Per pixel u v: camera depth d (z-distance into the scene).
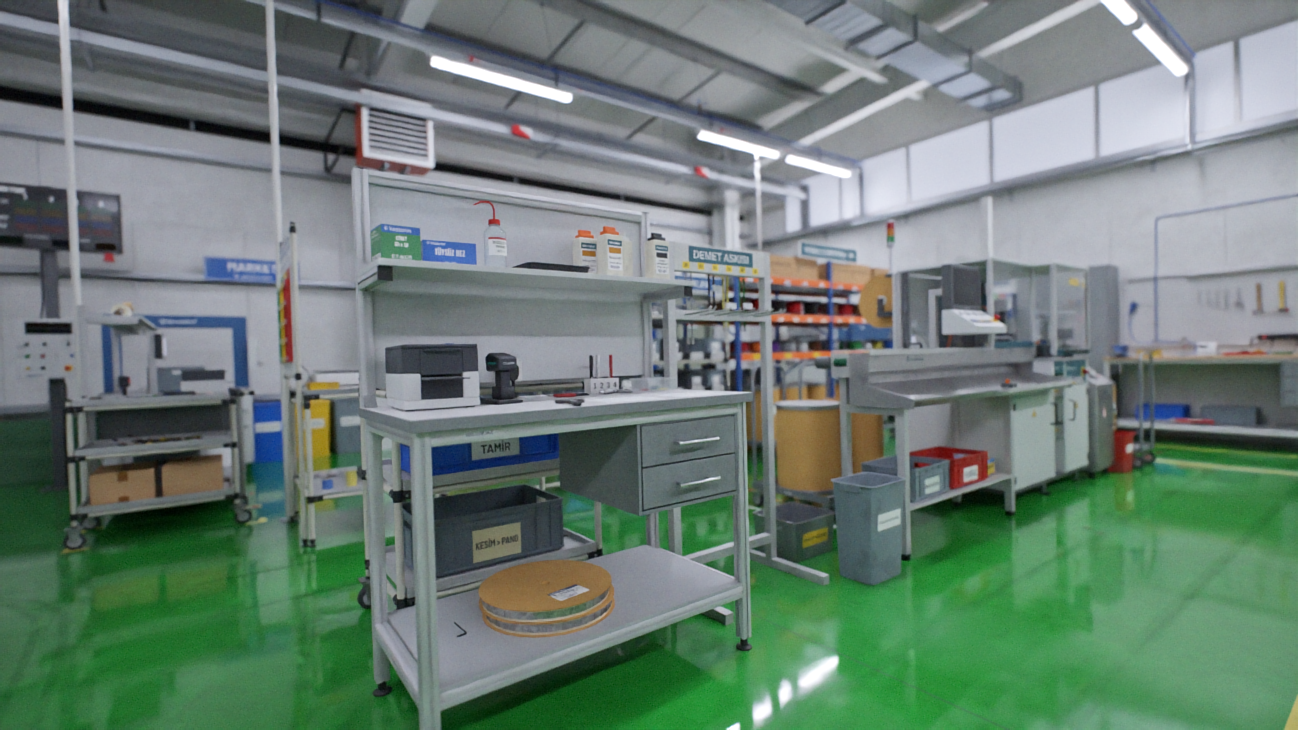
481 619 1.794
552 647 1.606
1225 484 4.221
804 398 6.141
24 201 5.091
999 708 1.668
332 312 7.241
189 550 3.347
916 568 2.759
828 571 2.752
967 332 3.443
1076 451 4.311
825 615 2.291
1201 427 5.771
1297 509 3.547
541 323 2.182
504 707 1.739
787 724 1.622
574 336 2.265
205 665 2.036
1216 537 3.079
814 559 2.917
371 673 1.953
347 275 7.341
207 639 2.233
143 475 3.648
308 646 2.154
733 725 1.625
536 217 2.171
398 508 2.031
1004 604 2.344
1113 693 1.725
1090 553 2.894
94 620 2.433
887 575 2.630
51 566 3.135
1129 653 1.946
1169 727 1.565
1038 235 7.498
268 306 6.845
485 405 1.758
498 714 1.706
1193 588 2.447
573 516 3.847
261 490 4.946
